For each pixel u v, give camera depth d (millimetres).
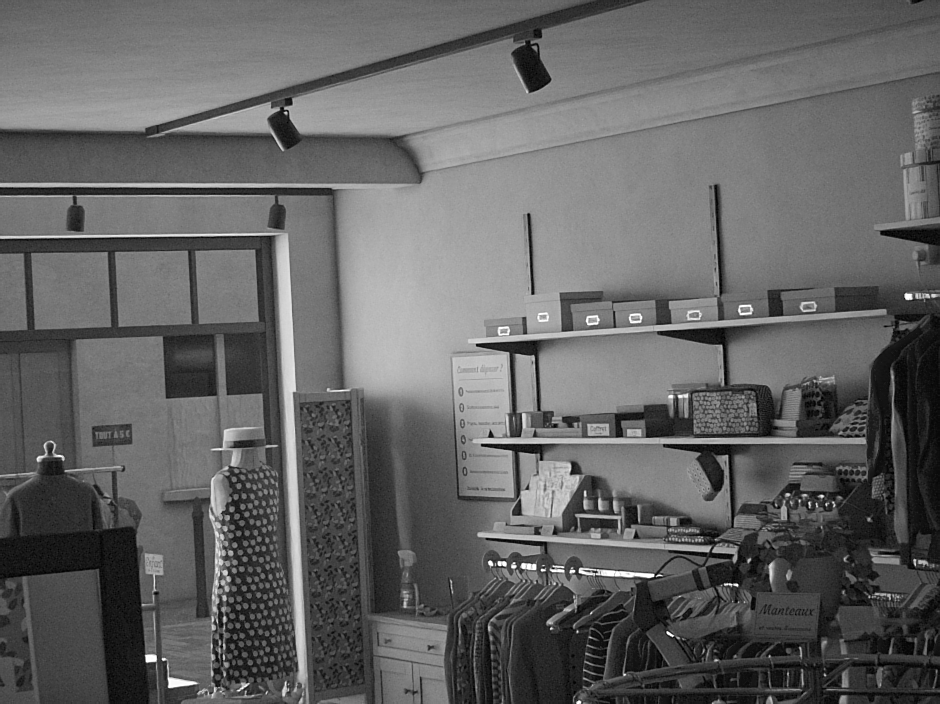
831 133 7453
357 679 9504
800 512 7379
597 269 8606
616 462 8551
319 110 8455
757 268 7803
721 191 7953
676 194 8172
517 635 8263
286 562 10326
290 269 10203
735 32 6959
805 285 7594
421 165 9623
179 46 6662
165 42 6569
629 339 8450
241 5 5989
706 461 7859
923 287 7116
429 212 9628
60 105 7902
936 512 6369
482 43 6700
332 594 9433
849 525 7178
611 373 8555
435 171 9574
